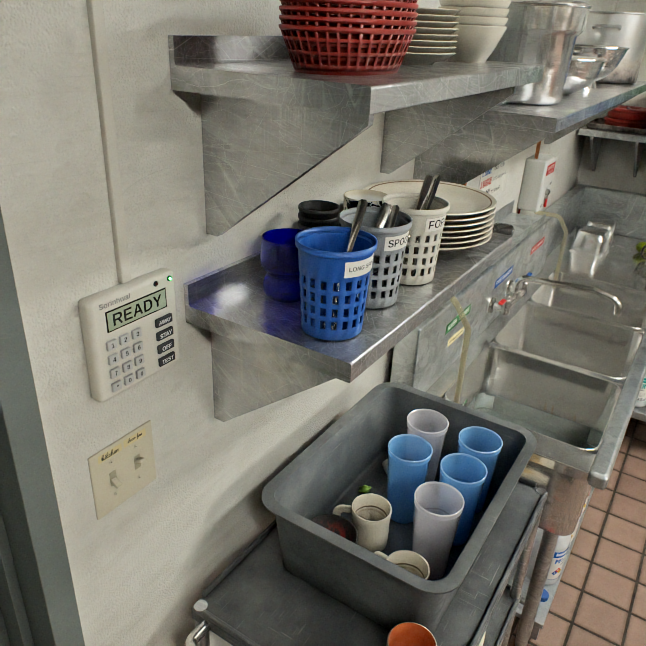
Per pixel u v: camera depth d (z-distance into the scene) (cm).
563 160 291.0
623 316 261.5
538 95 141.0
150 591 106.8
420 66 97.1
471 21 107.4
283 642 106.3
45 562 83.2
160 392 94.9
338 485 136.9
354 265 80.0
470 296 189.8
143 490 97.8
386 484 143.0
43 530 81.4
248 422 118.7
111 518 93.3
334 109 68.3
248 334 88.6
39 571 82.8
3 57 61.4
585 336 229.8
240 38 87.3
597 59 170.0
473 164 142.6
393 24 74.8
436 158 147.0
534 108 137.7
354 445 139.9
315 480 127.4
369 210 98.2
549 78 139.7
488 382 209.6
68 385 79.5
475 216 116.3
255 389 100.1
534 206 238.9
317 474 127.6
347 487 140.9
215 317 91.2
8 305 68.2
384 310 95.1
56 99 67.3
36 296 71.9
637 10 289.6
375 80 71.0
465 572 99.3
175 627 116.7
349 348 83.7
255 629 108.3
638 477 280.5
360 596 109.3
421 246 100.9
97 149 73.5
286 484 117.8
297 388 94.6
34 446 76.4
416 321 96.0
